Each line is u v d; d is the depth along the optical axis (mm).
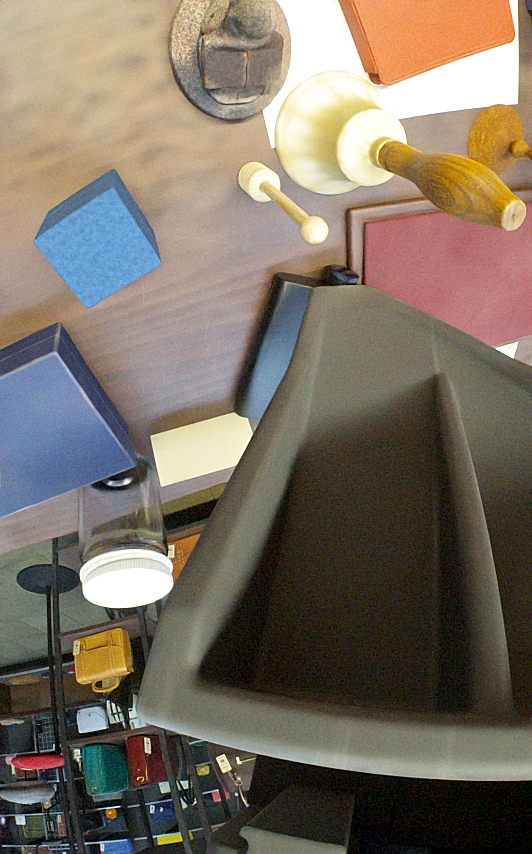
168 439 373
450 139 247
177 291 284
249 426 377
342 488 51
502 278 339
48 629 1983
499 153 248
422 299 333
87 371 297
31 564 2051
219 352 332
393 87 214
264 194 226
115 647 1498
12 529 412
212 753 1200
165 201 237
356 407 59
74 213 180
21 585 2152
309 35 182
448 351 62
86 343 290
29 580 2119
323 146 204
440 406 52
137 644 1659
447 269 317
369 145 186
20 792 1331
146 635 1483
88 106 183
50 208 217
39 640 2811
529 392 52
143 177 222
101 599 311
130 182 222
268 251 281
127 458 323
